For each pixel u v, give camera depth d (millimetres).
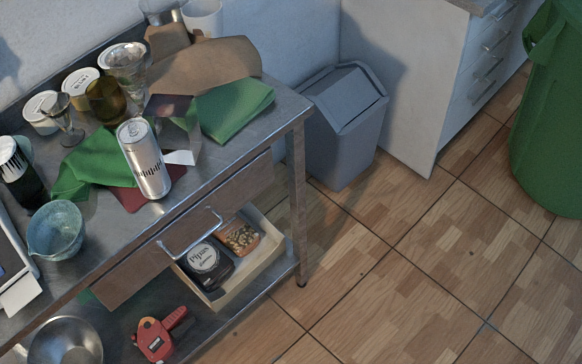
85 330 1284
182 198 824
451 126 1712
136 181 844
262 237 1506
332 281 1643
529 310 1507
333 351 1488
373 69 1723
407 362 1445
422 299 1576
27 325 686
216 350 1510
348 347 1493
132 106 978
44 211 751
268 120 926
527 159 1721
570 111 1381
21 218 816
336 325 1543
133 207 814
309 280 1650
